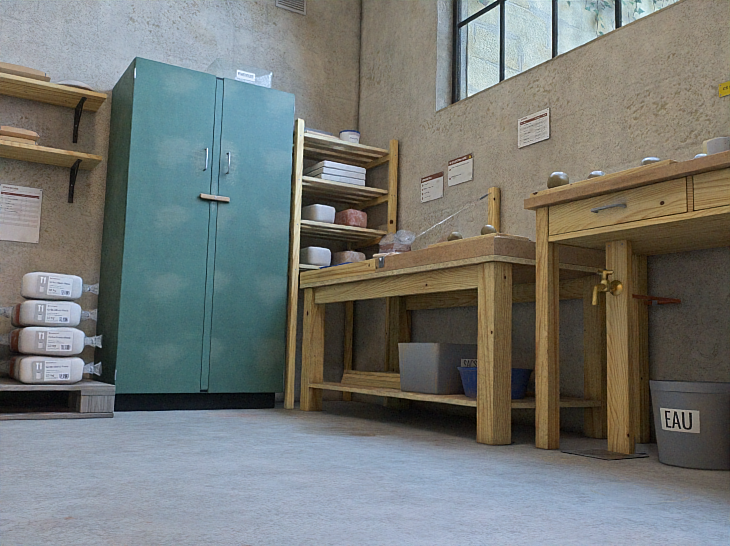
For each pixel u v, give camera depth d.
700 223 2.127
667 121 2.807
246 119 3.894
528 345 3.362
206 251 3.714
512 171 3.552
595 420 2.862
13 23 3.811
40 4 3.890
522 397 2.847
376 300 4.549
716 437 2.085
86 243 3.921
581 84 3.207
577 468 2.049
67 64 3.941
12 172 3.751
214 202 3.758
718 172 1.994
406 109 4.427
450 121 4.026
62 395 3.696
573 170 3.208
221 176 3.791
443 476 1.852
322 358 3.844
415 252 2.998
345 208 4.827
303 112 4.713
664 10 2.860
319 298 3.798
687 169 2.041
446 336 3.903
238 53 4.498
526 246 2.665
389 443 2.514
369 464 2.020
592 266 2.852
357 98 4.952
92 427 2.763
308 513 1.384
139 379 3.481
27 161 3.795
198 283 3.677
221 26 4.449
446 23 4.259
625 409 2.391
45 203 3.824
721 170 1.987
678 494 1.687
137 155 3.562
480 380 2.611
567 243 2.559
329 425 3.083
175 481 1.684
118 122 3.837
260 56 4.578
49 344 3.066
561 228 2.482
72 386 3.078
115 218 3.703
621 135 2.993
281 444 2.407
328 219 4.226
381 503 1.495
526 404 2.629
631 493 1.683
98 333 3.840
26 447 2.176
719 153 1.960
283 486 1.656
